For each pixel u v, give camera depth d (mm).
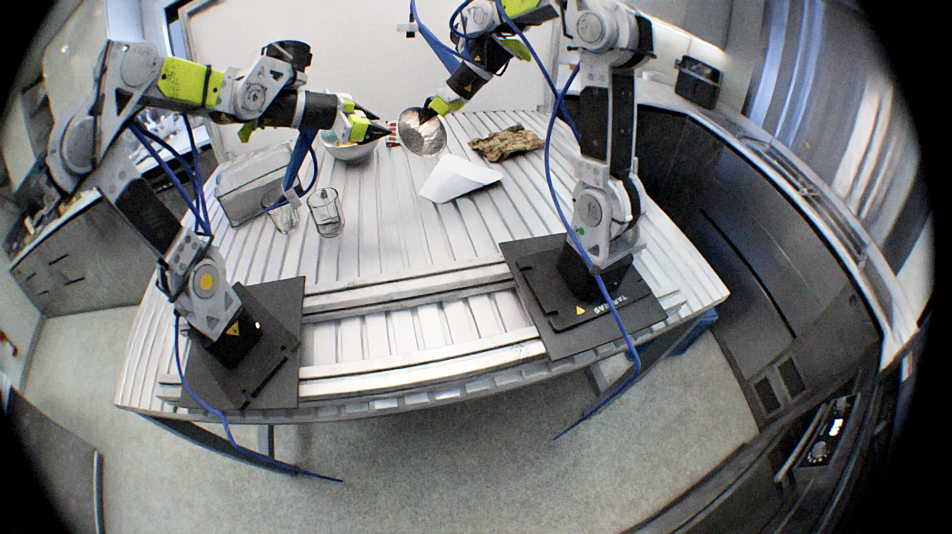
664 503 725
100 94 78
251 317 318
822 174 707
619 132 274
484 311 440
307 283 472
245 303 372
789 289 734
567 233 390
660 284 470
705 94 1259
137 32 618
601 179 290
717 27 1024
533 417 1074
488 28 342
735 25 942
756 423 840
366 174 709
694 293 457
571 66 1406
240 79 231
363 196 642
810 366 565
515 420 1069
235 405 266
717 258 1195
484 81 436
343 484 863
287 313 375
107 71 75
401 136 513
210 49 572
